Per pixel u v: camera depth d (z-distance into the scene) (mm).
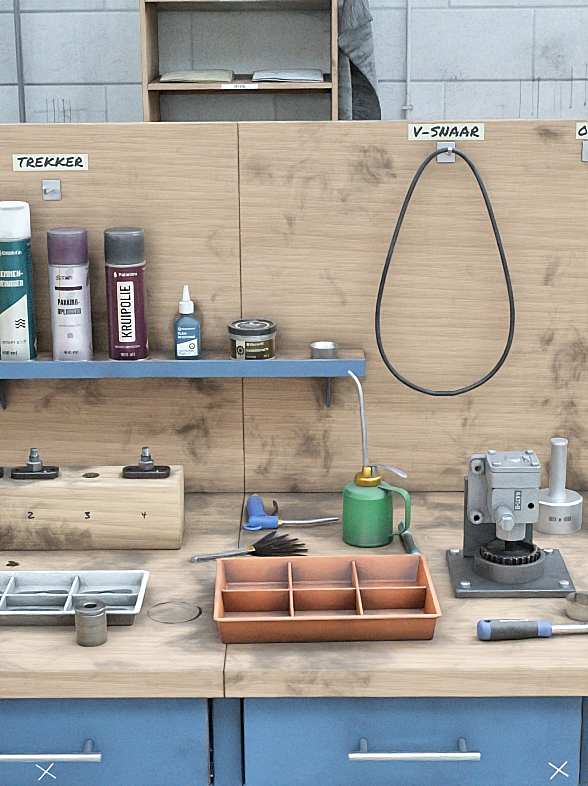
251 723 2033
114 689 1999
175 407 2603
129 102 5553
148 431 2615
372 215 2512
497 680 1990
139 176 2499
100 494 2369
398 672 1989
